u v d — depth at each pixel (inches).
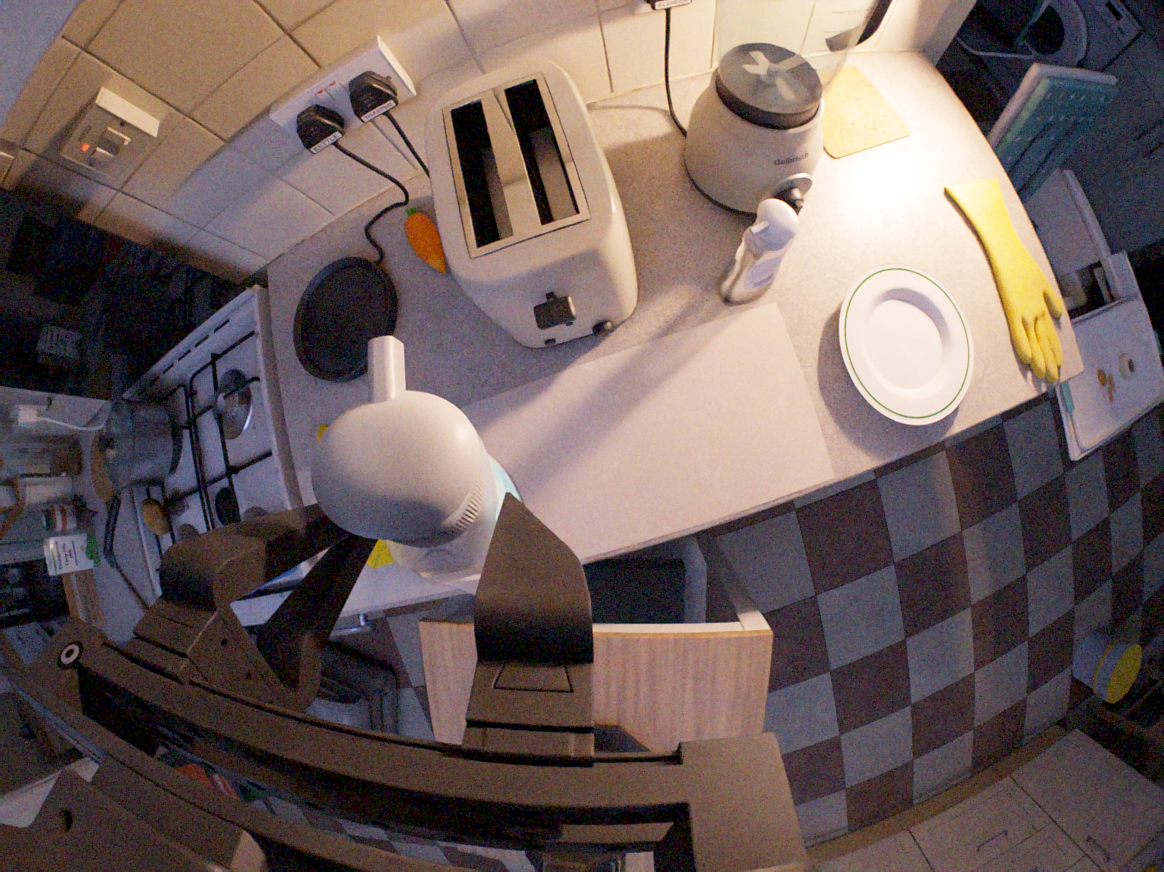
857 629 49.29
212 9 7.73
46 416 23.45
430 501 3.50
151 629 2.31
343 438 3.52
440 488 3.52
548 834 2.11
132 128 9.46
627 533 19.79
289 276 23.72
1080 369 15.50
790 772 49.62
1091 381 19.80
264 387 23.60
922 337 17.47
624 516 19.83
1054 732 38.68
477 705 2.31
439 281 21.78
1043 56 30.67
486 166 16.47
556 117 13.11
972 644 45.59
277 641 3.73
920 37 16.07
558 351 20.60
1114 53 18.16
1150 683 34.01
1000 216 16.19
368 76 13.31
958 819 35.82
